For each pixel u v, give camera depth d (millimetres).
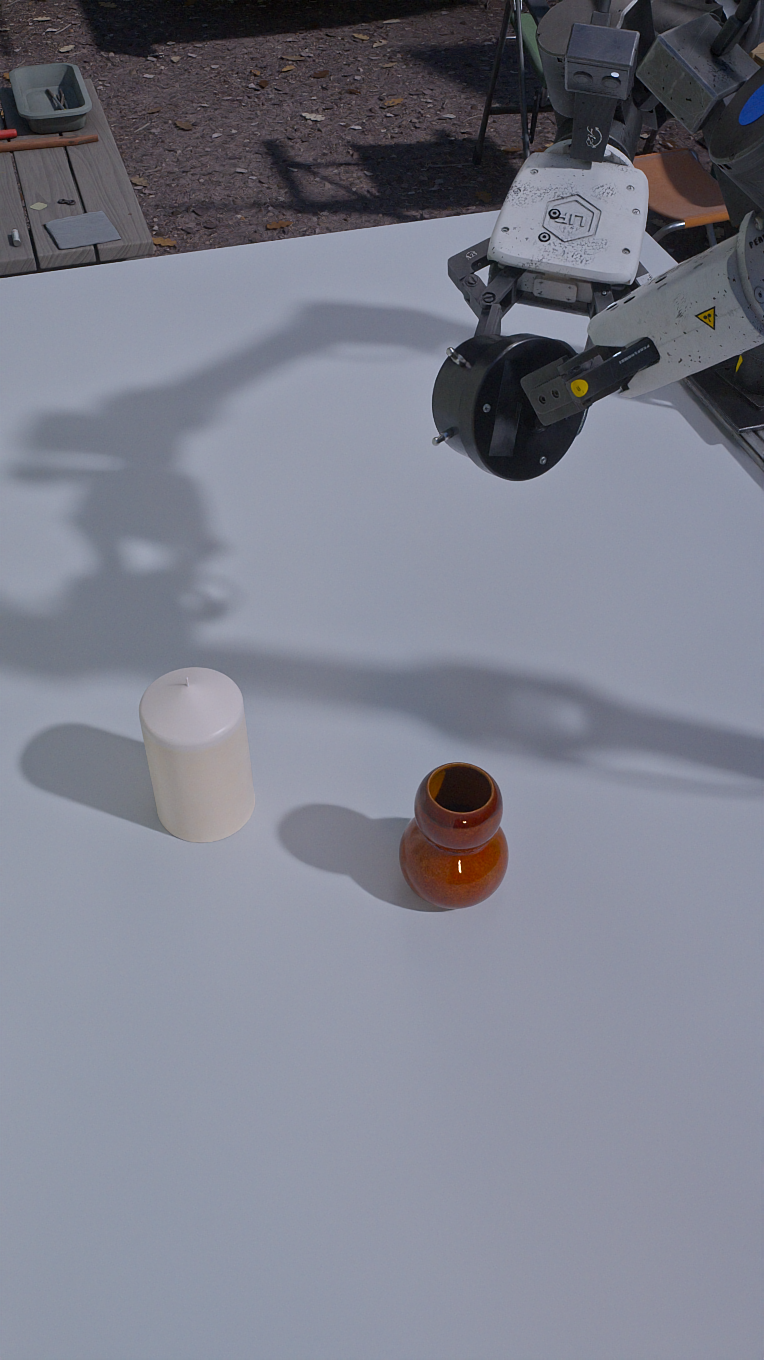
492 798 790
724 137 512
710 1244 698
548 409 685
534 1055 778
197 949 829
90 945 830
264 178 3649
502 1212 709
